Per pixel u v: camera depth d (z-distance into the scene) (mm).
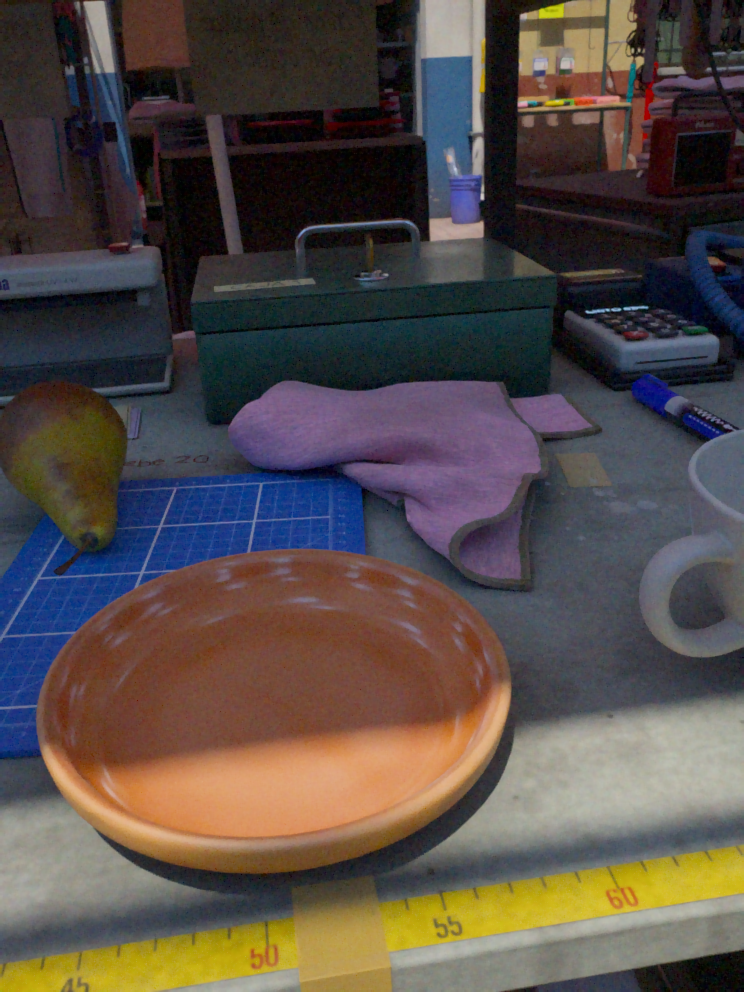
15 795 299
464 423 518
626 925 243
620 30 6720
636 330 671
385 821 245
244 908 253
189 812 276
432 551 441
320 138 2182
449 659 335
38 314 736
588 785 291
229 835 267
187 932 247
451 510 456
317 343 609
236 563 372
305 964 236
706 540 303
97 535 431
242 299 590
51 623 390
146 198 7471
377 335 612
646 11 2538
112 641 337
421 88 6968
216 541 455
